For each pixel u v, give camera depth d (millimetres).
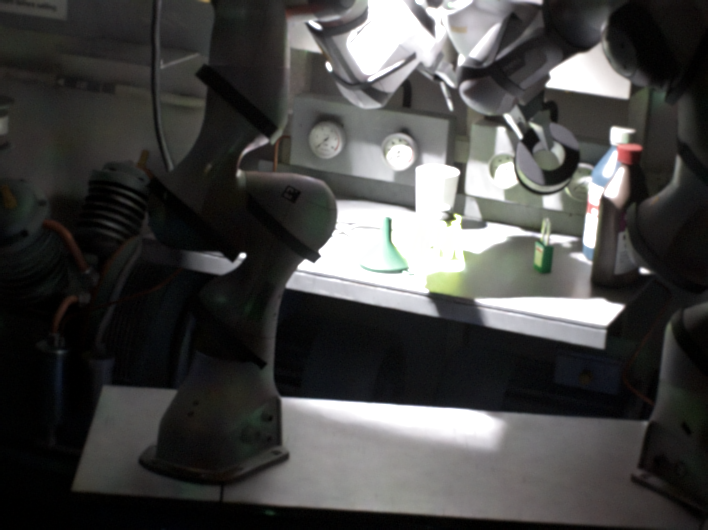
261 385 2734
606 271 3241
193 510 2616
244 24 2646
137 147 4009
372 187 3671
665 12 2529
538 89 2995
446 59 3463
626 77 2563
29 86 4069
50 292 3675
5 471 3739
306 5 2709
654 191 3637
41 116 4075
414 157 3544
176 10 3583
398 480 2722
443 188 3483
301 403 2978
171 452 2686
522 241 3486
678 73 2541
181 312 3613
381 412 2968
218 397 2699
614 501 2706
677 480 2743
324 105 3619
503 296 3166
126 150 4020
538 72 2784
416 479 2730
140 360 3541
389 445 2843
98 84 3958
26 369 3711
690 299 3660
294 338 3581
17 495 3742
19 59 4063
